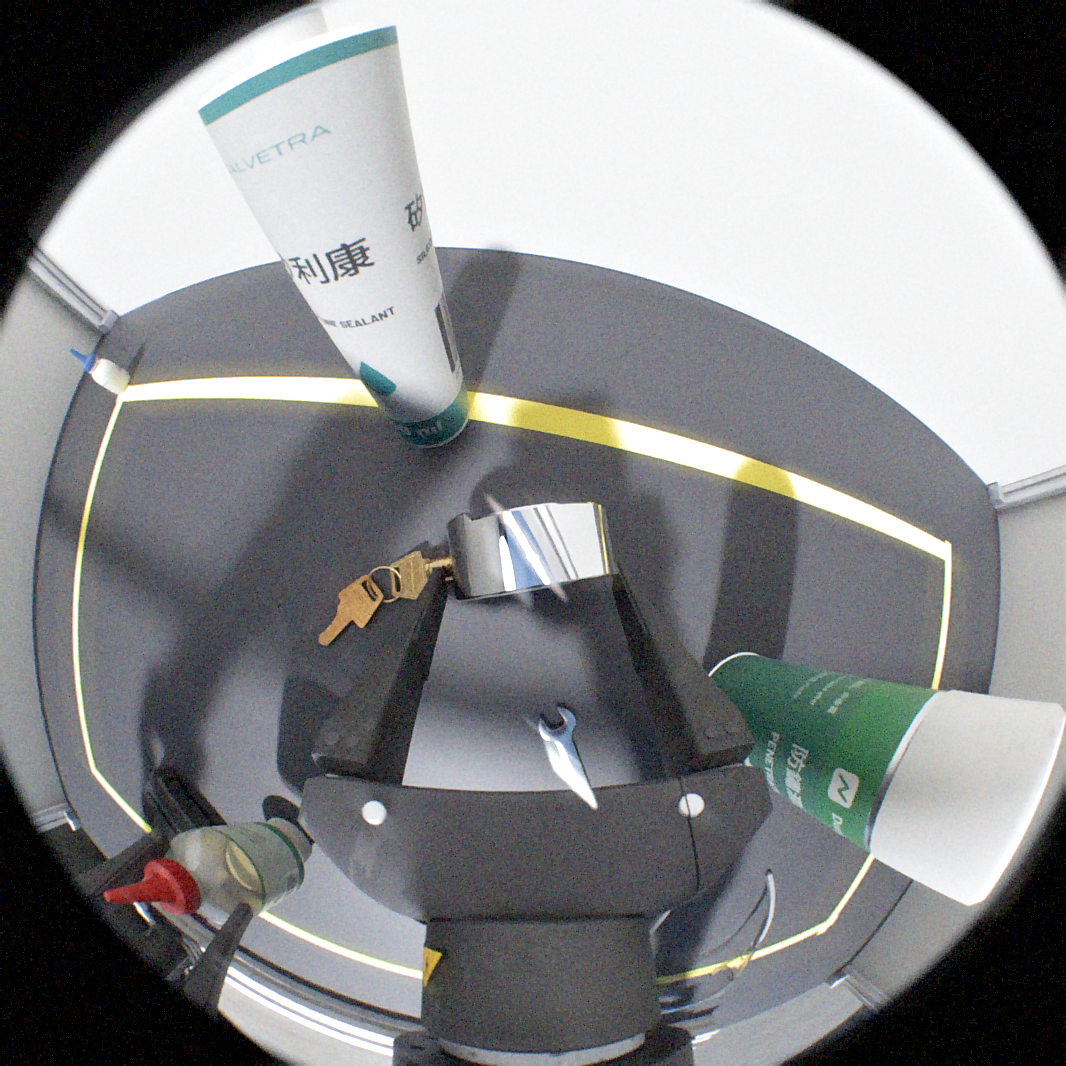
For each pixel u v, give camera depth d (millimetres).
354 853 51
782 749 111
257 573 193
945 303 111
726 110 78
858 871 173
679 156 124
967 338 119
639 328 232
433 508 206
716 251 192
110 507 187
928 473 241
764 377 234
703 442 222
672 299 239
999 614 230
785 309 219
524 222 206
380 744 86
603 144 128
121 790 138
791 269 178
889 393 245
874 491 229
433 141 131
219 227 161
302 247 61
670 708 99
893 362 206
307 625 191
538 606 202
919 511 232
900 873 167
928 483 239
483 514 207
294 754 178
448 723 189
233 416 207
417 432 188
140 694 167
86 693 151
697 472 218
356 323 97
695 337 235
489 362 221
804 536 218
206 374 211
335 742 79
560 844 56
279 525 199
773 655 205
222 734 173
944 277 93
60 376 151
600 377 224
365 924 155
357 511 203
